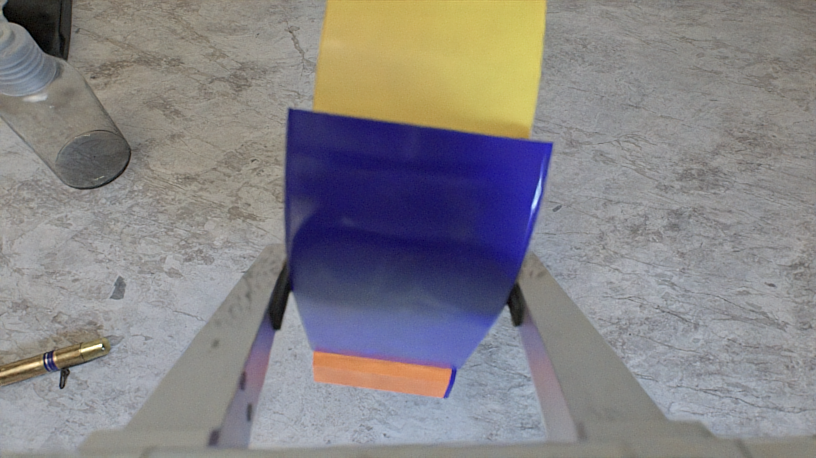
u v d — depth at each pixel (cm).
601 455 7.1
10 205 37.8
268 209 38.3
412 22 11.8
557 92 44.4
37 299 34.6
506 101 11.8
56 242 36.6
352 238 12.7
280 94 43.3
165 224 37.5
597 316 35.3
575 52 46.6
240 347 11.8
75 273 35.5
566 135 42.3
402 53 11.7
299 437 31.2
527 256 15.5
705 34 48.1
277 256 15.6
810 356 34.5
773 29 48.7
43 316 34.1
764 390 33.3
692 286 36.5
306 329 17.5
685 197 39.9
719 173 41.0
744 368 33.9
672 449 7.1
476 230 12.3
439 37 11.8
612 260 37.2
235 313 13.0
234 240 37.0
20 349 33.1
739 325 35.3
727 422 32.4
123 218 37.6
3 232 36.8
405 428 31.6
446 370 20.2
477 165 11.7
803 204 39.9
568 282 36.3
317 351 20.0
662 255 37.5
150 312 34.4
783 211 39.6
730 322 35.4
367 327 16.5
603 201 39.5
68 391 32.0
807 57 47.1
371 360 20.2
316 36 46.5
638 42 47.4
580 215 38.9
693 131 42.9
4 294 34.7
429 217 12.2
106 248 36.5
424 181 11.8
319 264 13.3
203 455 7.1
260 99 43.0
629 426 9.4
